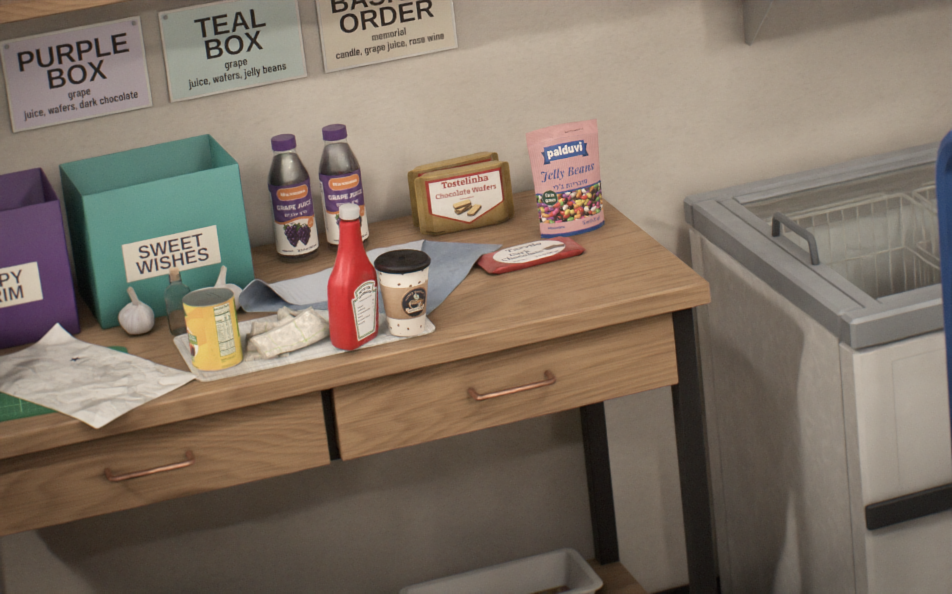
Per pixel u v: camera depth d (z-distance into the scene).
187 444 3.871
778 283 4.260
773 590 4.539
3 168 4.306
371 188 4.504
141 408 3.821
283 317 4.010
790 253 4.319
